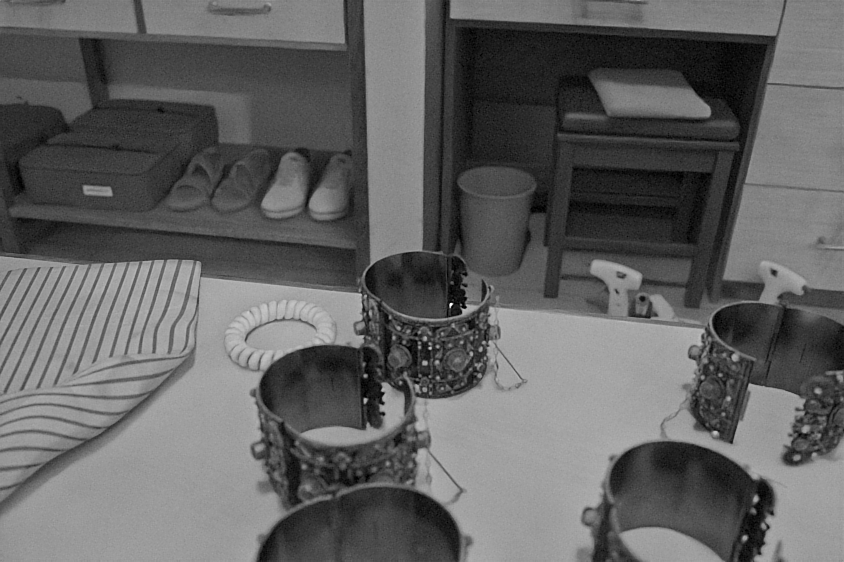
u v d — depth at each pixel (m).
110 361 0.340
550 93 2.042
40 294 0.422
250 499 0.305
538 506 0.303
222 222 1.846
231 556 0.282
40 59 2.280
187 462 0.322
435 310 0.400
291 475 0.288
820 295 1.787
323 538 0.257
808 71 1.505
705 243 1.705
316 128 2.235
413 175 1.563
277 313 0.406
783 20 1.468
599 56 1.973
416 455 0.314
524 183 1.907
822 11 1.448
